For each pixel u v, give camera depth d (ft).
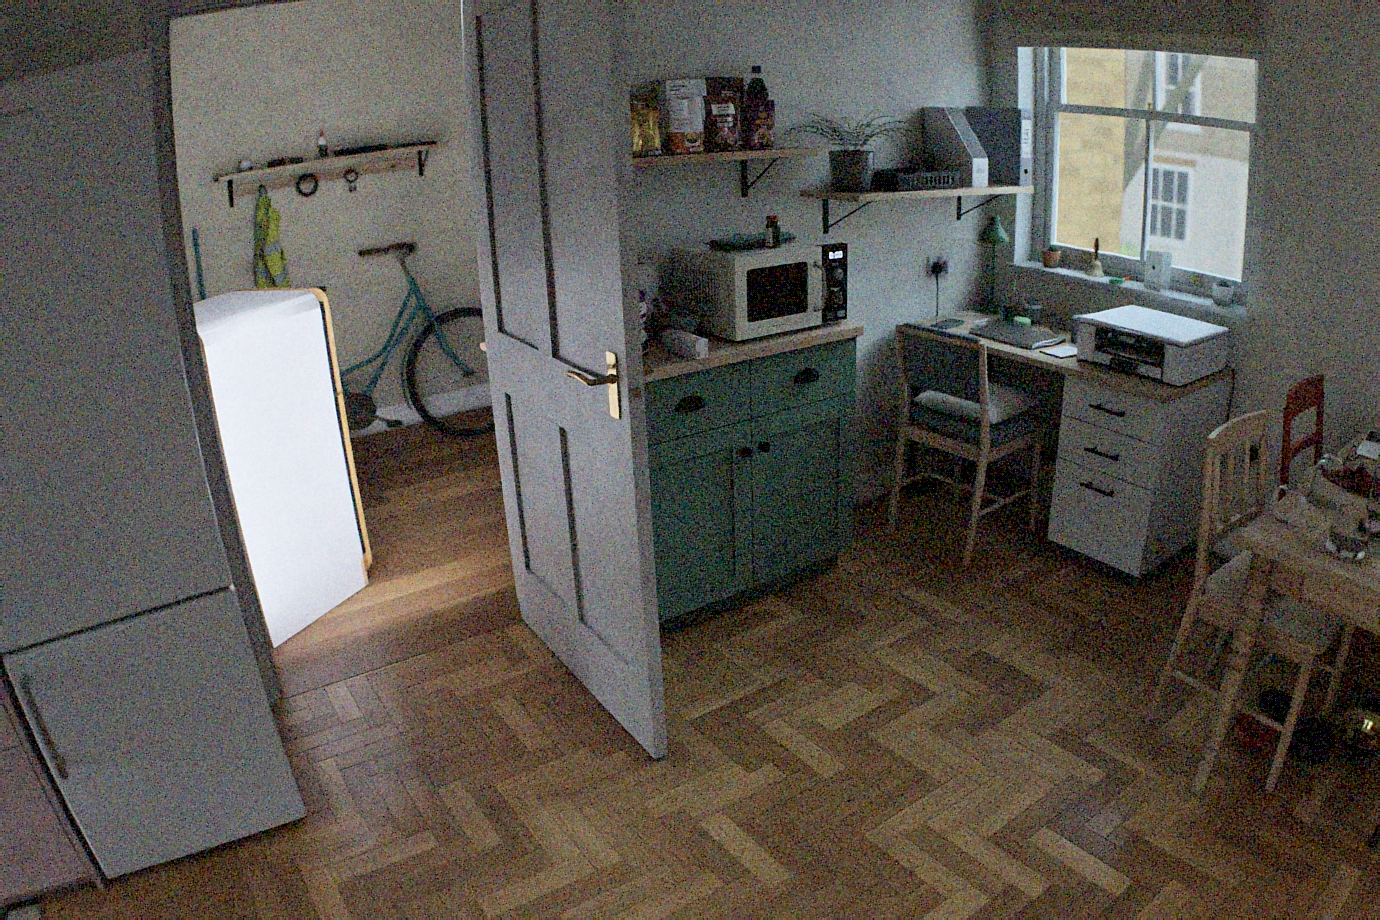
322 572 9.976
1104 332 9.698
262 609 9.169
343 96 13.788
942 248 12.099
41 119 4.202
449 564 11.201
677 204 9.517
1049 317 12.097
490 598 10.399
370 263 15.045
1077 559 10.682
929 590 10.249
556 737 8.024
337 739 7.934
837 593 10.281
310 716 8.248
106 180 4.618
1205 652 8.667
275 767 6.481
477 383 16.960
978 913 5.897
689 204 9.603
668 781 7.450
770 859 6.567
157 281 5.038
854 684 8.648
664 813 7.085
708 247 9.181
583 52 5.917
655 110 8.251
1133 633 9.134
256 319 8.640
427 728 8.132
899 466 11.326
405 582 10.782
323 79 13.480
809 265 9.096
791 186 10.312
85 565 5.208
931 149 11.233
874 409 12.225
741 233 9.462
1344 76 7.562
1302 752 6.798
